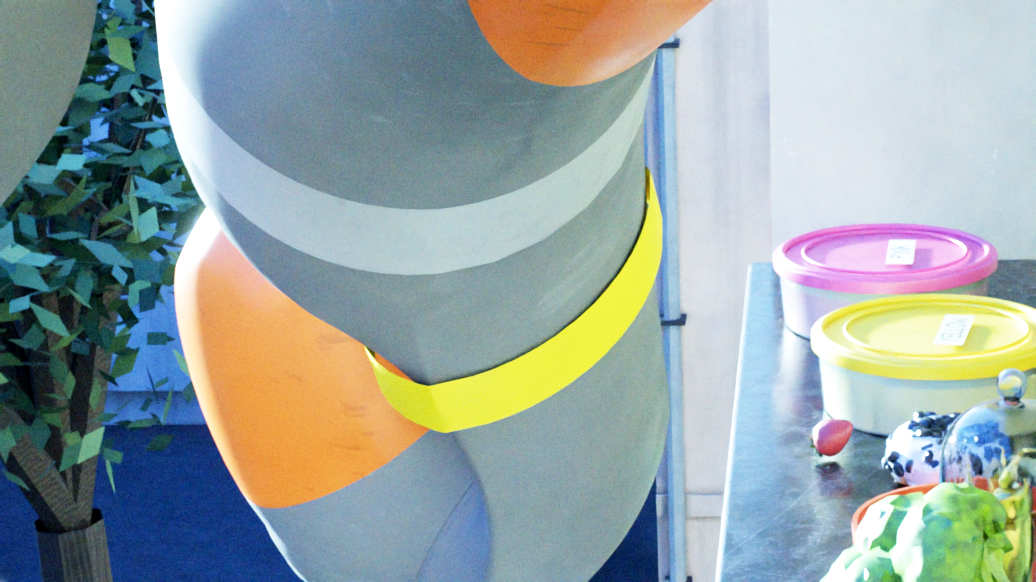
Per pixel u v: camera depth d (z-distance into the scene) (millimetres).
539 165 648
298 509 822
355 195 645
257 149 648
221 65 636
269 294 793
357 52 588
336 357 792
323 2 588
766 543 1530
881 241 2000
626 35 553
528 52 557
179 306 827
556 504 776
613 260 730
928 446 1588
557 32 544
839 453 1680
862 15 2101
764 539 1536
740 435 1724
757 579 1475
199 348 817
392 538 814
